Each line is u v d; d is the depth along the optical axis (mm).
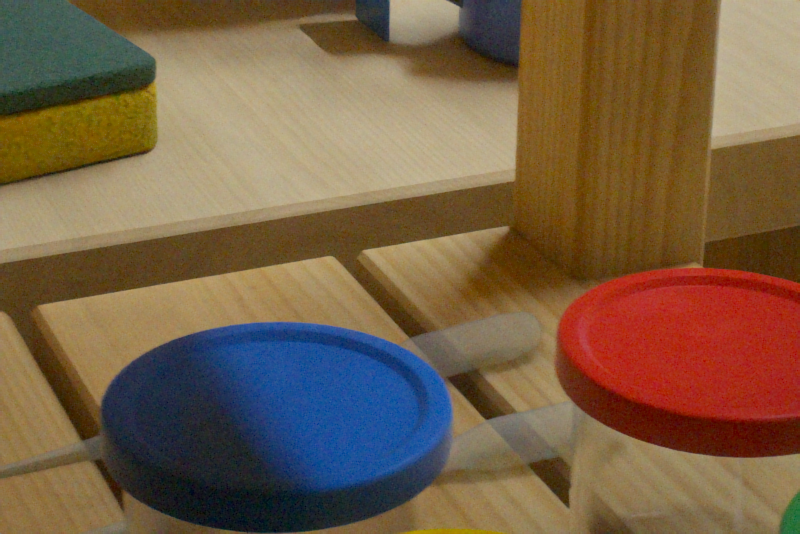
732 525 529
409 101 787
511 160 738
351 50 835
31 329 632
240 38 845
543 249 670
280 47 837
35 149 712
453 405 581
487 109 781
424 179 721
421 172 727
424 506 534
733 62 831
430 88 799
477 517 530
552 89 651
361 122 767
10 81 709
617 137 642
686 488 545
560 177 653
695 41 642
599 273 654
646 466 554
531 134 668
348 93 793
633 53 635
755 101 793
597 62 631
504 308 635
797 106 789
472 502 537
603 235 650
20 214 689
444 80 807
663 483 547
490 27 821
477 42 828
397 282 649
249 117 769
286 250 702
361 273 667
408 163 734
